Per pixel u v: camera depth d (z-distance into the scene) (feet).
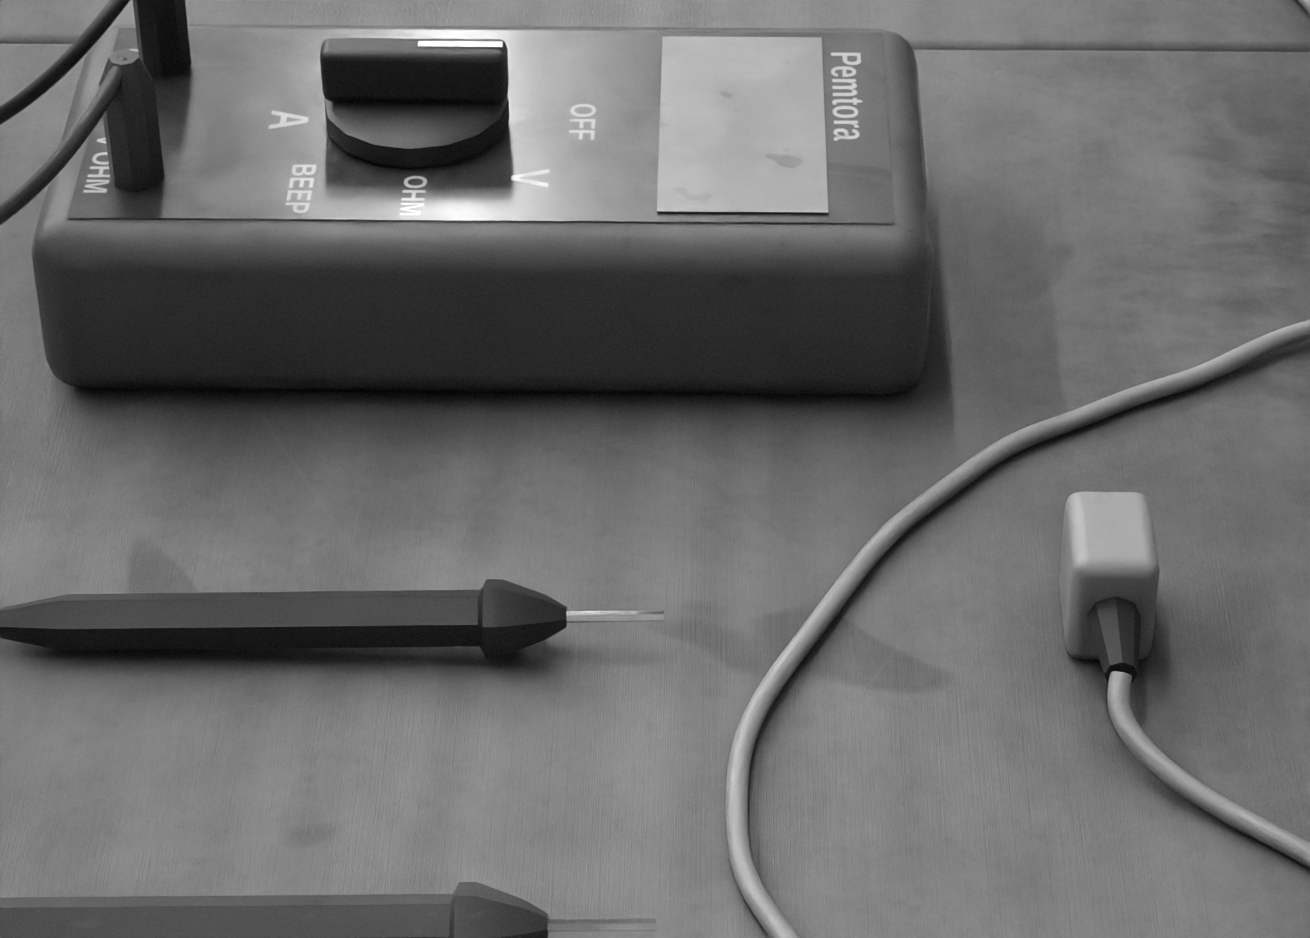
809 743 2.063
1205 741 2.064
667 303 2.276
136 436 2.304
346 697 2.097
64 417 2.321
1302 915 1.949
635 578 2.186
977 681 2.107
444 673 2.114
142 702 2.094
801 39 2.448
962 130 2.604
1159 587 2.178
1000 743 2.063
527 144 2.343
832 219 2.270
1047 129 2.605
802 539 2.217
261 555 2.205
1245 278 2.448
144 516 2.237
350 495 2.254
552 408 2.328
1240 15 2.738
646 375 2.311
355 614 2.105
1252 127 2.606
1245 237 2.489
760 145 2.338
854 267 2.259
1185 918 1.947
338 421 2.317
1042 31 2.719
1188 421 2.315
